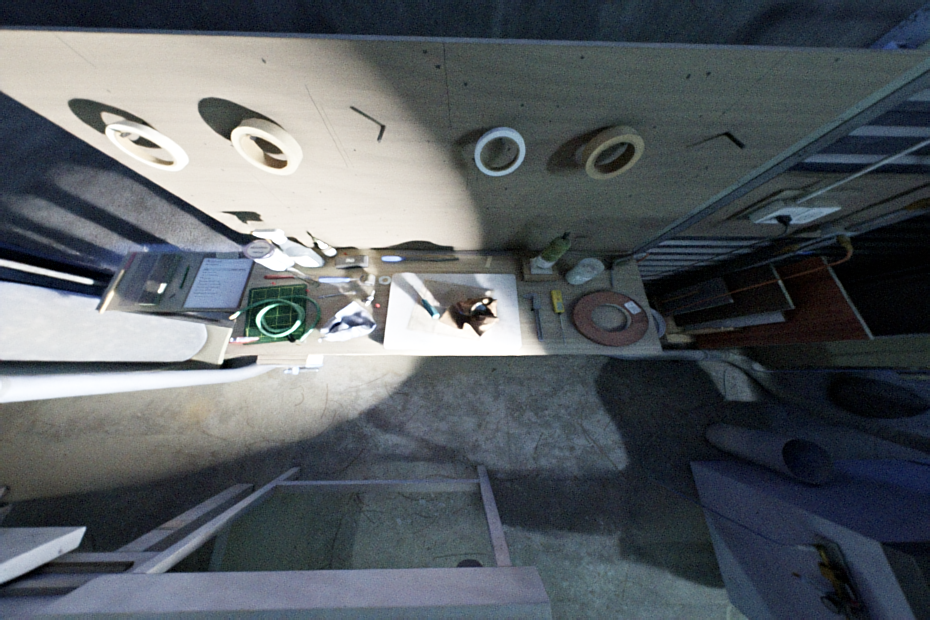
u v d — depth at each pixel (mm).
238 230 884
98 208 2086
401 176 628
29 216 2042
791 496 1070
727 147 545
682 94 437
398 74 406
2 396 711
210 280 1014
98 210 2079
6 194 2118
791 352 1560
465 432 1535
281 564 1293
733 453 1413
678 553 1344
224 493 1287
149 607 619
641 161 582
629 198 714
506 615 619
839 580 854
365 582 689
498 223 842
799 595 982
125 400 1559
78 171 2227
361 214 790
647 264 1408
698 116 476
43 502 1365
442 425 1547
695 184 658
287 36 361
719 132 509
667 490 1448
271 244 886
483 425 1549
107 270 1759
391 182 649
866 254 1279
